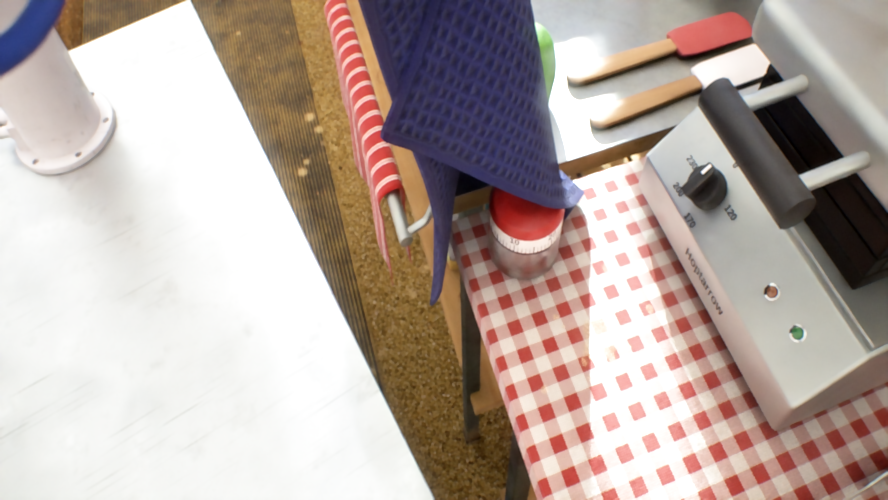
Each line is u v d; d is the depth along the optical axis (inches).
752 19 27.69
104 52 36.20
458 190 23.23
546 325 20.37
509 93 15.26
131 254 29.04
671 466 18.01
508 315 20.59
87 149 31.87
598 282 21.13
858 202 15.65
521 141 16.33
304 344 26.54
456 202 23.37
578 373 19.51
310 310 27.35
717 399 18.98
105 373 26.05
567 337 20.14
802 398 16.60
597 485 17.80
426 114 14.02
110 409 25.25
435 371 52.47
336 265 57.95
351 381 25.65
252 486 23.61
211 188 30.90
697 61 26.41
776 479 17.75
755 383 18.08
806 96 16.20
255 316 27.26
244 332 26.88
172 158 31.95
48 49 28.76
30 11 4.26
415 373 52.42
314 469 23.88
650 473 17.93
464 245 22.00
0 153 32.42
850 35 15.97
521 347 20.00
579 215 22.54
